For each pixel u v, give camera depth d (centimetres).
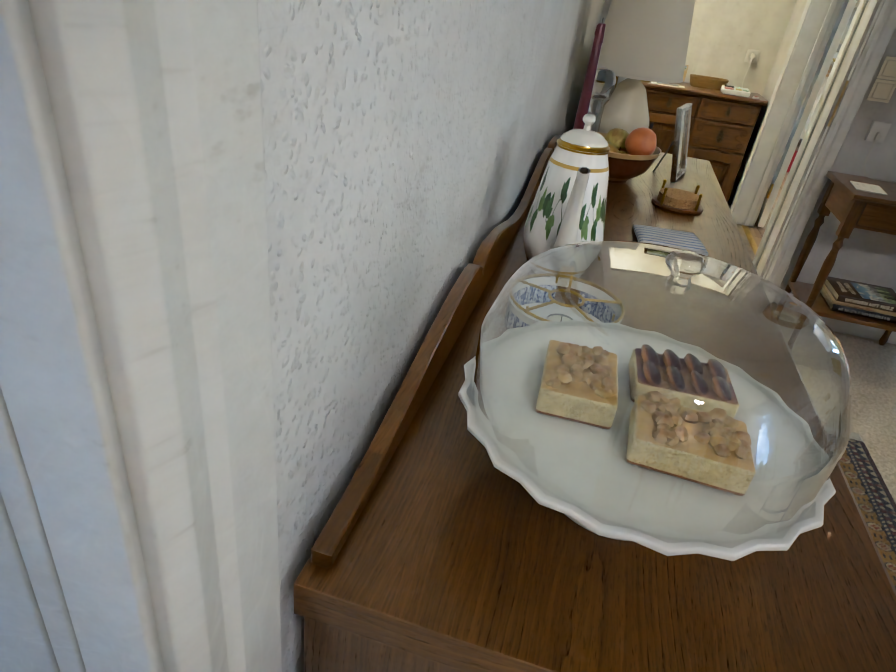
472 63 63.2
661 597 47.0
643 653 42.8
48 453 24.1
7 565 29.0
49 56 16.6
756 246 388.5
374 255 47.3
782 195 317.5
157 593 27.9
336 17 32.5
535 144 135.3
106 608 28.5
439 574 46.3
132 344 21.3
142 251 20.3
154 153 19.7
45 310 20.4
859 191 235.9
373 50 38.1
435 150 57.2
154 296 21.3
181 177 21.5
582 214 89.6
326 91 33.3
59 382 21.9
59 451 23.8
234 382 27.8
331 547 45.4
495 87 77.6
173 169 21.1
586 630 43.7
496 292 89.8
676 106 407.8
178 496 25.9
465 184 73.8
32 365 21.9
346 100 36.0
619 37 158.7
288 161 31.1
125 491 24.5
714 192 154.9
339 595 43.8
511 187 114.0
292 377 37.8
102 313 20.6
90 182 18.2
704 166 179.6
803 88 380.2
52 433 23.4
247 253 26.3
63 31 16.2
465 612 43.8
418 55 46.4
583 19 177.9
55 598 29.3
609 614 45.1
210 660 32.5
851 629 46.7
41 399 22.6
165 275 21.5
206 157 22.1
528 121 115.2
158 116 19.7
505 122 90.9
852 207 235.2
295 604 45.3
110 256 19.5
